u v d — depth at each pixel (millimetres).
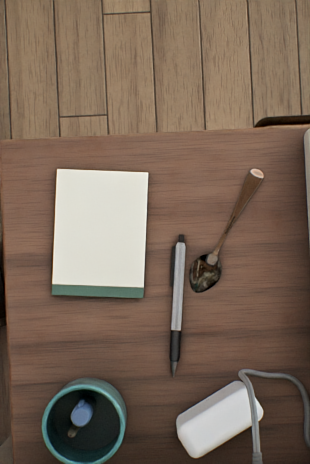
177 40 2106
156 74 2104
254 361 1342
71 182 1340
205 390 1341
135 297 1336
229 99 2103
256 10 2108
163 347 1342
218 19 2107
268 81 2104
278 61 2105
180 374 1341
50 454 1339
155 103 2103
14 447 1339
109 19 2107
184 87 2104
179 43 2106
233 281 1344
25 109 2102
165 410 1340
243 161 1348
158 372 1341
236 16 2108
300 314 1344
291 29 2107
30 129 2101
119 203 1340
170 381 1341
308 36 2107
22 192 1347
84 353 1342
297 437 1340
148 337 1342
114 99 2103
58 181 1340
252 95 2104
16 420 1340
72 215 1339
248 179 1344
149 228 1346
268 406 1340
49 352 1342
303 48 2106
